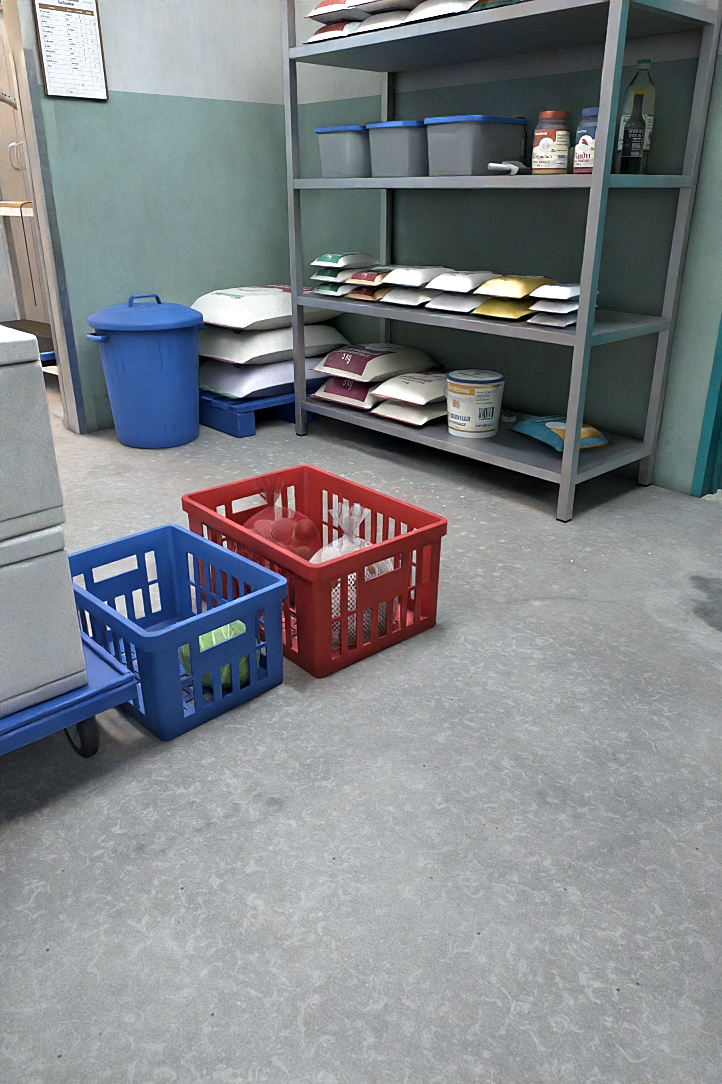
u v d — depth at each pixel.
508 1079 0.859
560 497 2.281
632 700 1.497
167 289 3.208
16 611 1.143
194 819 1.214
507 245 2.749
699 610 1.818
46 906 1.067
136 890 1.091
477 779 1.296
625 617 1.788
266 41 3.183
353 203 3.229
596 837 1.180
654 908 1.063
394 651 1.657
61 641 1.205
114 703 1.259
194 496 1.800
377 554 1.537
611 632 1.727
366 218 3.199
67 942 1.016
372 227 3.188
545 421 2.554
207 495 1.822
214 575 1.777
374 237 3.195
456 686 1.540
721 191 2.197
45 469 1.117
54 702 1.219
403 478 2.655
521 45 2.363
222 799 1.254
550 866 1.129
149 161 3.007
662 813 1.225
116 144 2.908
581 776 1.303
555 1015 0.925
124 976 0.972
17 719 1.163
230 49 3.093
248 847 1.162
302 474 1.986
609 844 1.167
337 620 1.538
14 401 1.061
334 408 2.947
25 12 2.591
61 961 0.991
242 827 1.199
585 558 2.075
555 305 2.197
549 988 0.956
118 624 1.337
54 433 3.153
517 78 2.552
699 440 2.436
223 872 1.120
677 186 2.171
